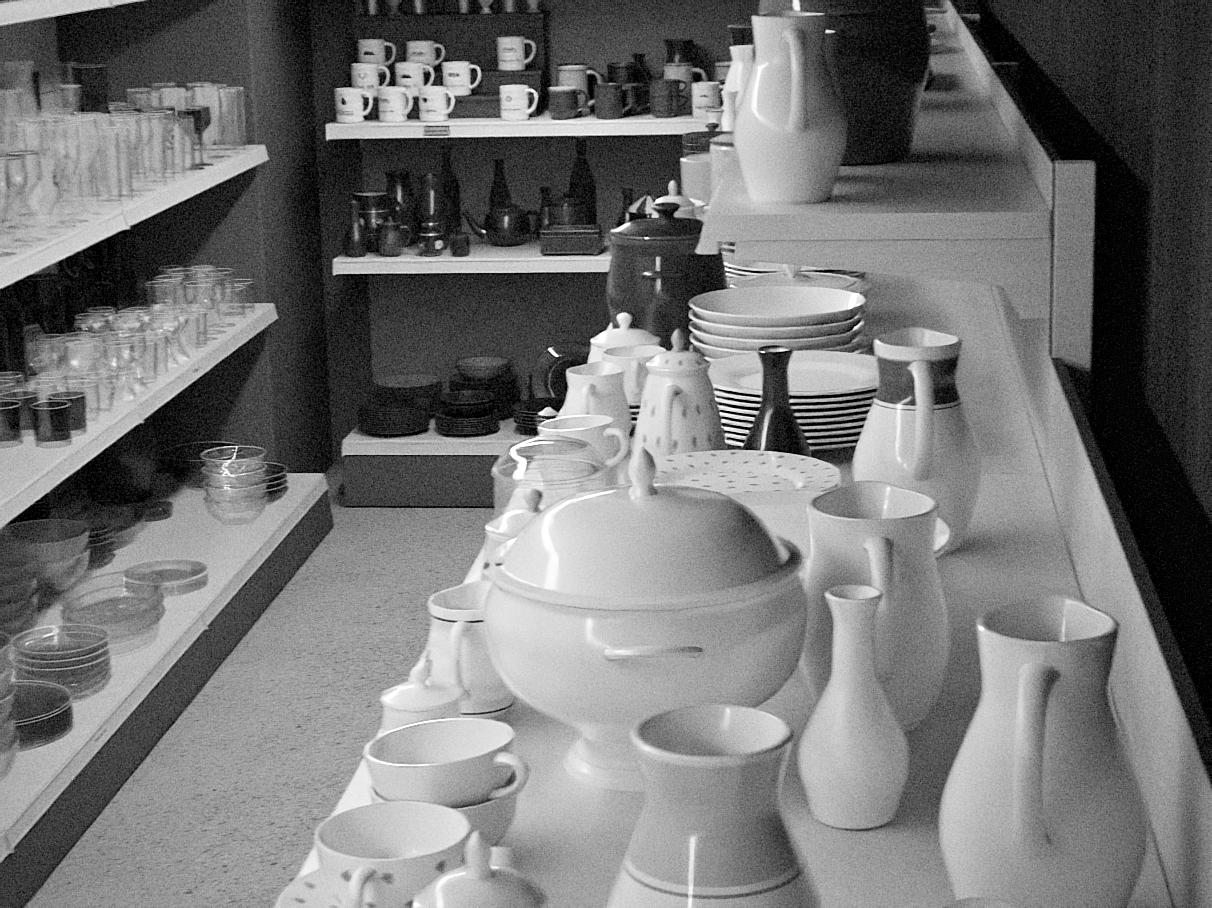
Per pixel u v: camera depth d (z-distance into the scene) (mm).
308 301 7357
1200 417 2121
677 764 1157
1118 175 2814
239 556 6083
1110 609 1899
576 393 2680
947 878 1549
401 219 7119
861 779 1609
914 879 1549
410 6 7192
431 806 1463
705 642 1633
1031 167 2816
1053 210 2521
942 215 2524
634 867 1188
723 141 4142
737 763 1153
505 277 7452
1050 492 2498
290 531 6483
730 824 1166
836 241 2545
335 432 7683
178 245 6827
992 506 2449
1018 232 2520
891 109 2927
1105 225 2967
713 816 1165
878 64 2894
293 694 5528
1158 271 2427
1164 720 1555
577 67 6943
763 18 2582
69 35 6717
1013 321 3157
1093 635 1431
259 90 6759
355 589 6338
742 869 1165
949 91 3895
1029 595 2147
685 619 1633
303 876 1470
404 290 7495
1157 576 2432
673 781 1163
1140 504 2584
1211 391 2054
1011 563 2247
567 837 1631
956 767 1432
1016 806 1352
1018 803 1349
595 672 1637
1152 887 1528
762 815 1174
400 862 1383
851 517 1852
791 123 2563
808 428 2629
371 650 5831
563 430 2367
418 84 7010
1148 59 2516
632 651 1598
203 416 6940
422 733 1632
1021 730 1342
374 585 6370
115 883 4502
